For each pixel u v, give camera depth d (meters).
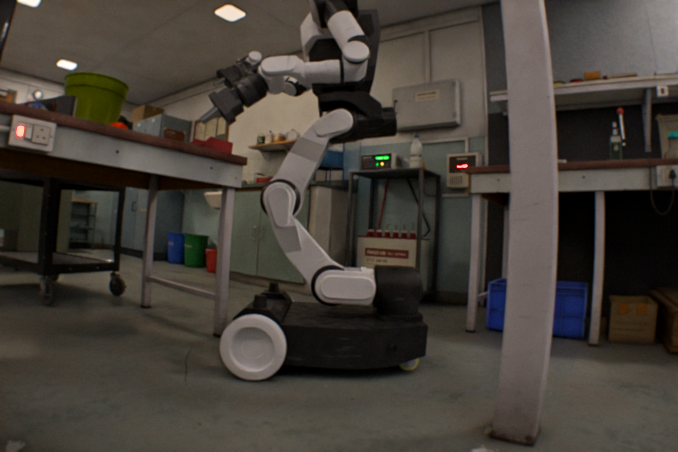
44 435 0.635
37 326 1.355
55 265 1.800
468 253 2.808
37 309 1.608
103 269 2.135
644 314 1.505
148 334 1.515
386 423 0.898
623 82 1.965
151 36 3.769
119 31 3.634
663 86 1.816
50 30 3.508
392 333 1.247
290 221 1.387
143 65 4.516
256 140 4.305
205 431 0.793
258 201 3.377
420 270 2.797
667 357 1.254
